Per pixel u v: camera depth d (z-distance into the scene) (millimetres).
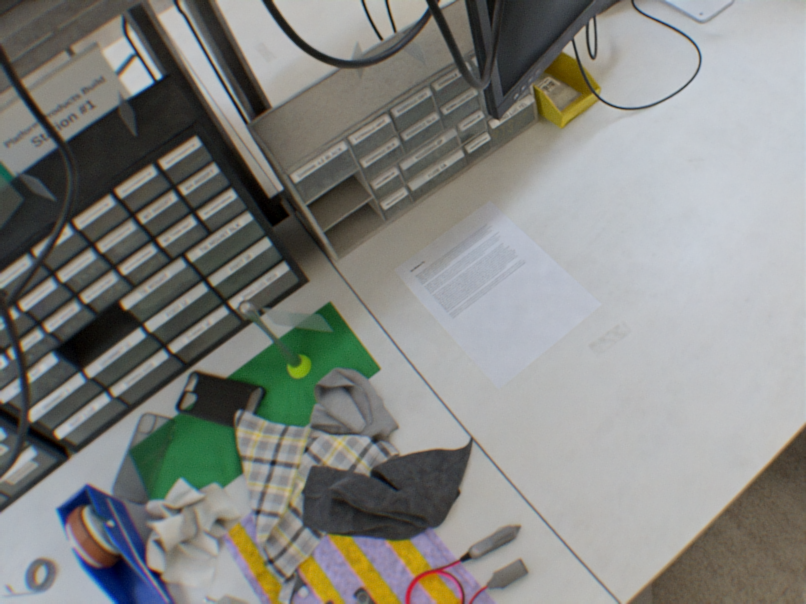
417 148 1200
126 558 824
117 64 1661
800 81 1404
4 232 791
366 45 1588
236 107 1096
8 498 935
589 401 1026
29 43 844
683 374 1041
